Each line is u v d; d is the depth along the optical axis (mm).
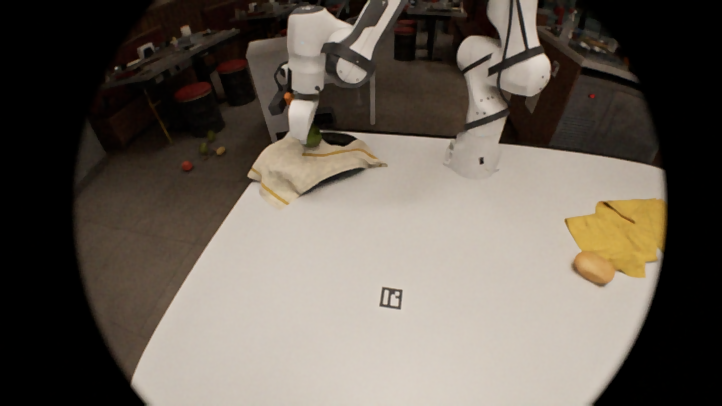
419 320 517
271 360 466
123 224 1663
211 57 3948
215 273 599
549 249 624
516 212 715
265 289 571
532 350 462
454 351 472
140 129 2542
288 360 467
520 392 413
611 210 691
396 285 572
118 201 1838
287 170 745
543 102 1728
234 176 1999
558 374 426
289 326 513
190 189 1906
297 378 445
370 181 823
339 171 761
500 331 493
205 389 424
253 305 544
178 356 463
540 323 498
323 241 661
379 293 560
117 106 2181
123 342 1092
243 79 2793
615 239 627
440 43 4748
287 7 3914
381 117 2611
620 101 1373
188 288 570
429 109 2719
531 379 426
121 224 1663
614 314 492
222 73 2662
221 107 2940
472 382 432
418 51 4325
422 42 4793
